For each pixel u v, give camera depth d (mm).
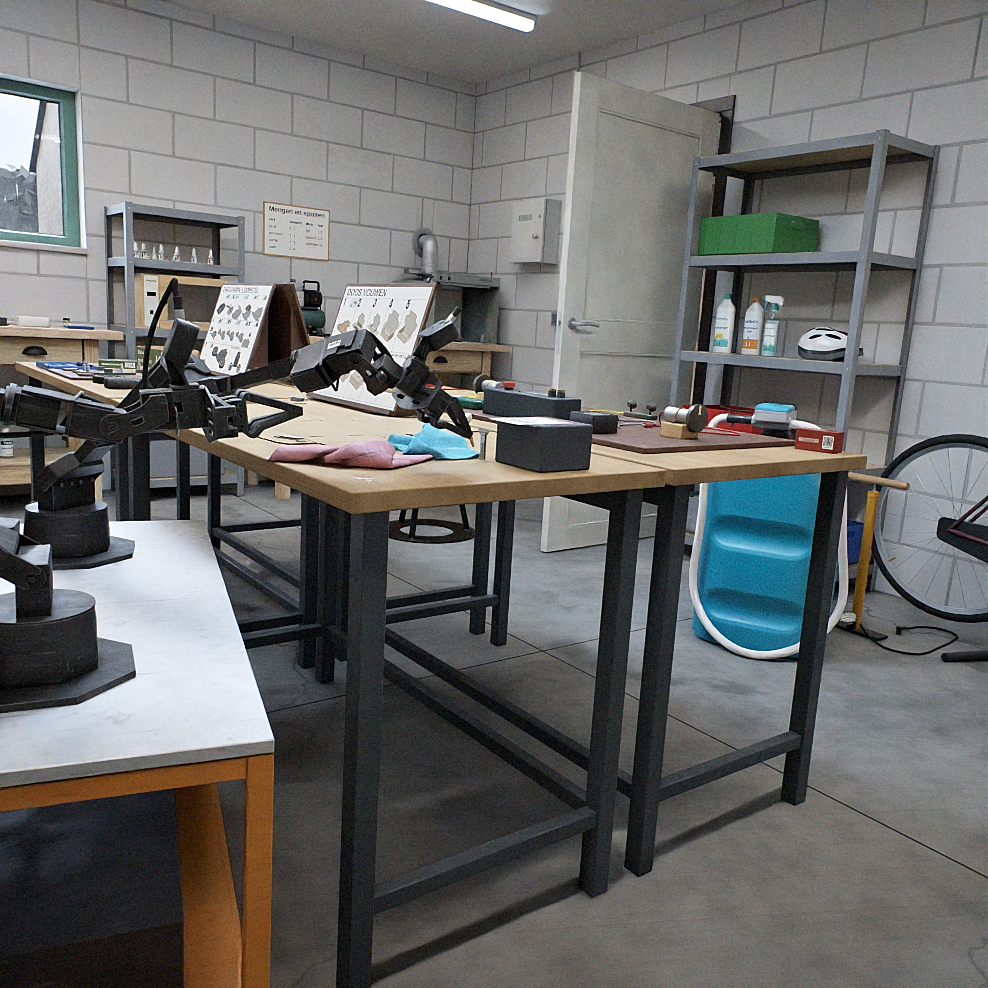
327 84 5245
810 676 1959
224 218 4641
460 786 2010
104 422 984
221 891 1262
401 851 1753
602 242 3987
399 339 2111
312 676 2567
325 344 1271
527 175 5486
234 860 1695
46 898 1075
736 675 2771
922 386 3609
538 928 1555
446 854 1752
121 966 1033
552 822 1575
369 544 1217
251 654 2704
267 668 2605
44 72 4395
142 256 4519
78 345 4241
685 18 4414
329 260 5451
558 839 1567
